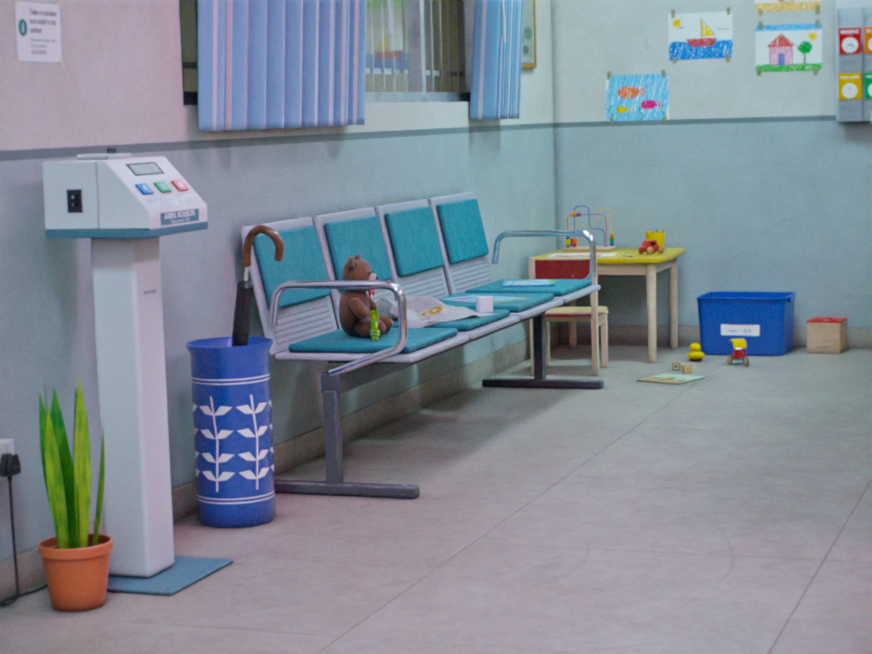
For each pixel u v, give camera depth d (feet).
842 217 27.665
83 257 15.574
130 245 14.566
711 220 28.318
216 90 17.314
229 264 18.195
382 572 14.996
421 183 23.318
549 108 28.695
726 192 28.193
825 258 27.817
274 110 18.600
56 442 14.239
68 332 15.358
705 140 28.206
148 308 14.795
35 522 14.905
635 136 28.554
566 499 17.603
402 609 13.852
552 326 28.968
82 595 14.020
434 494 18.019
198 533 16.612
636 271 26.827
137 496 14.801
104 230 14.327
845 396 23.266
